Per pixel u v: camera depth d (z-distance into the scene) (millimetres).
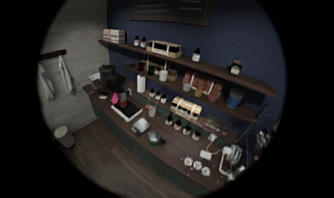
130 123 1088
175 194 1013
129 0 1112
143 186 1080
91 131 1711
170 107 1133
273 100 635
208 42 818
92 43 1460
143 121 1106
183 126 1127
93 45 1487
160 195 993
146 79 1427
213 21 732
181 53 949
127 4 1152
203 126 968
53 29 915
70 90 1322
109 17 1443
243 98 791
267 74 621
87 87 1551
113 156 1399
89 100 1748
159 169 1064
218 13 686
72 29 1124
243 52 685
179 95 1197
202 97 850
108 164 1267
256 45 611
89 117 1845
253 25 576
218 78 874
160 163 958
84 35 1303
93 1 1188
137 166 1329
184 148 890
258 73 662
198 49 786
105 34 1387
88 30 1324
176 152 849
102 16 1411
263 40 569
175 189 1076
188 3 767
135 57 1401
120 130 1256
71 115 1489
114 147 1542
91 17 1276
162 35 1046
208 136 970
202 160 783
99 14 1356
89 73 1595
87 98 1699
